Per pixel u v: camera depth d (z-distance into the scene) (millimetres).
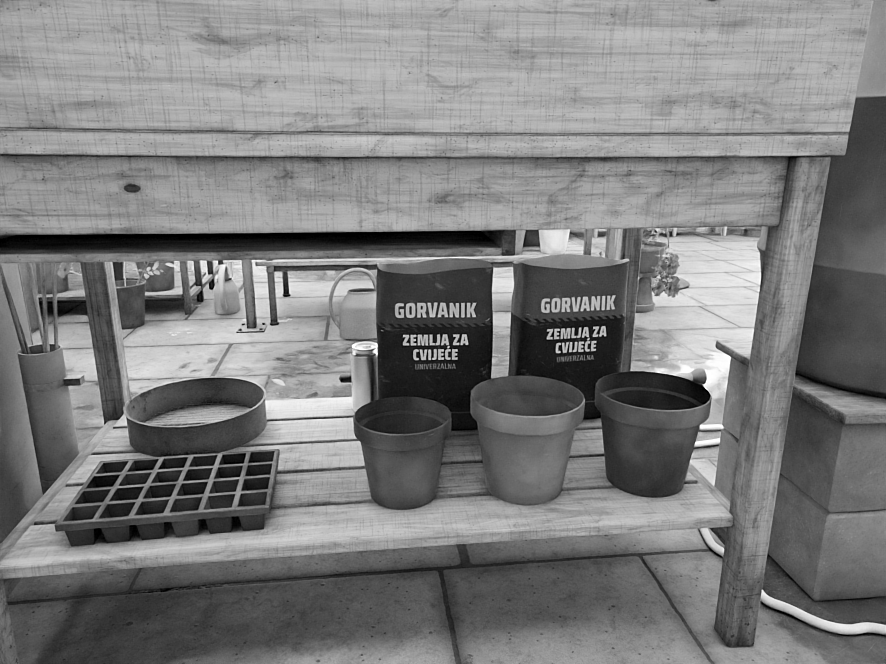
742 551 1149
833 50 931
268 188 907
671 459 1187
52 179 872
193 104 849
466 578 1381
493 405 1284
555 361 1484
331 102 868
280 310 3423
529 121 906
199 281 3550
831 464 1256
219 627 1245
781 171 990
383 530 1114
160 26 821
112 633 1232
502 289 3908
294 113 867
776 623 1266
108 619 1267
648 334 3052
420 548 1478
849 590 1323
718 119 937
